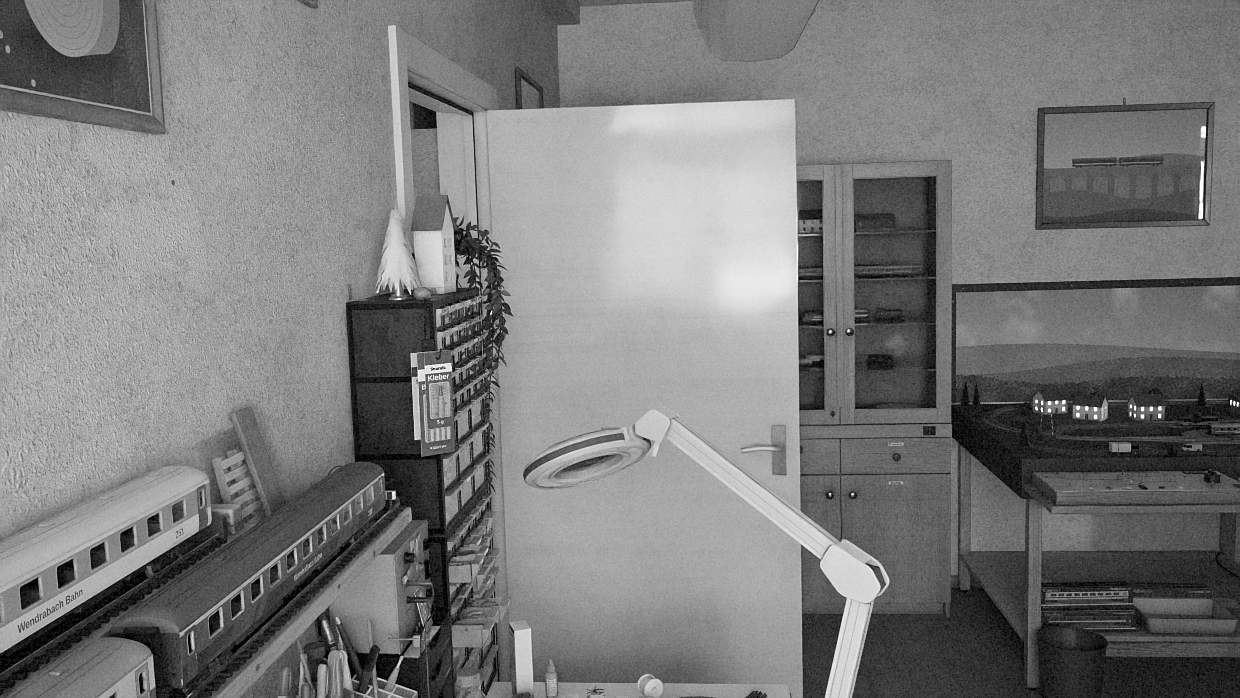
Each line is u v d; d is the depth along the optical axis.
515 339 3.150
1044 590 3.820
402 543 1.712
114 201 1.141
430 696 1.731
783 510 1.531
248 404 1.461
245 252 1.462
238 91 1.452
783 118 3.037
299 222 1.659
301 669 1.457
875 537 4.403
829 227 4.279
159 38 1.243
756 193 3.064
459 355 2.005
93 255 1.100
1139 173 4.517
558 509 3.201
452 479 1.931
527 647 2.119
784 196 3.061
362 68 1.983
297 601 1.239
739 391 3.131
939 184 4.222
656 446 1.707
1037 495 3.469
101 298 1.112
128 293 1.165
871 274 4.405
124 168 1.162
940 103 4.565
